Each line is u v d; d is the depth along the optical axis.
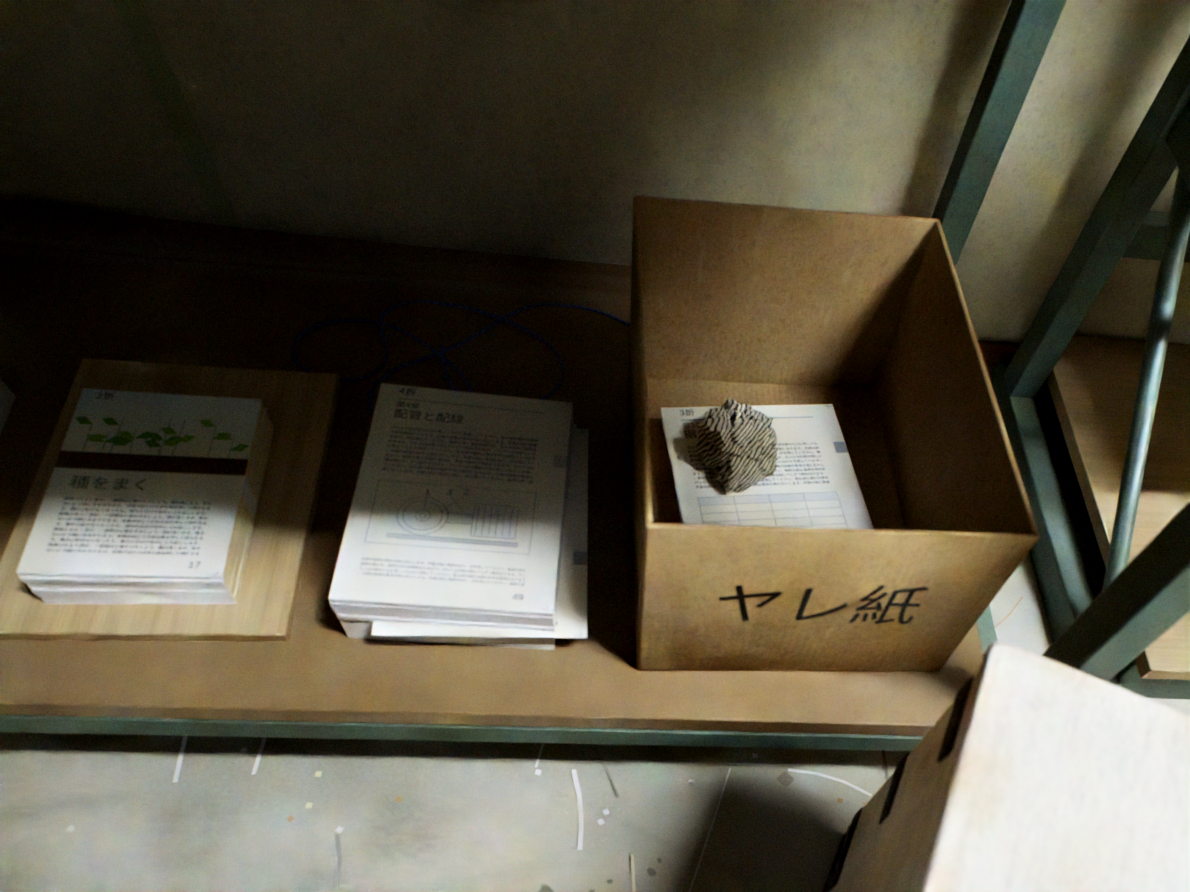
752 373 0.887
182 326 0.844
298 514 0.739
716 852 0.820
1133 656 0.604
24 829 0.751
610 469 0.824
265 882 0.755
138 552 0.658
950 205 0.891
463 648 0.710
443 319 0.896
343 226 0.963
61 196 0.931
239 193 0.928
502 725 0.704
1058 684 0.488
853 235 0.750
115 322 0.835
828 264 0.775
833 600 0.636
